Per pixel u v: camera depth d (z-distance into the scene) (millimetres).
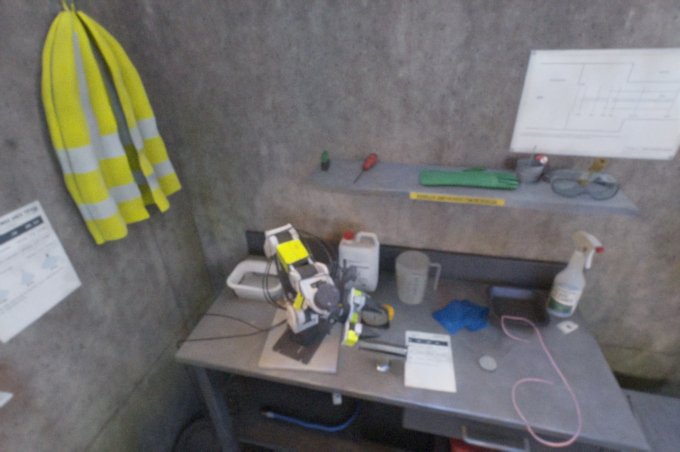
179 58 1219
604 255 1234
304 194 1380
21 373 905
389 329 1177
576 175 962
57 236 960
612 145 1054
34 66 869
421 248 1385
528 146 1108
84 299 1057
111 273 1145
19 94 843
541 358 1064
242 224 1523
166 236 1389
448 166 1194
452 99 1093
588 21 927
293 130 1259
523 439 958
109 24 1058
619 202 950
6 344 865
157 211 1327
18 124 846
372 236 1247
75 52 904
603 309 1341
